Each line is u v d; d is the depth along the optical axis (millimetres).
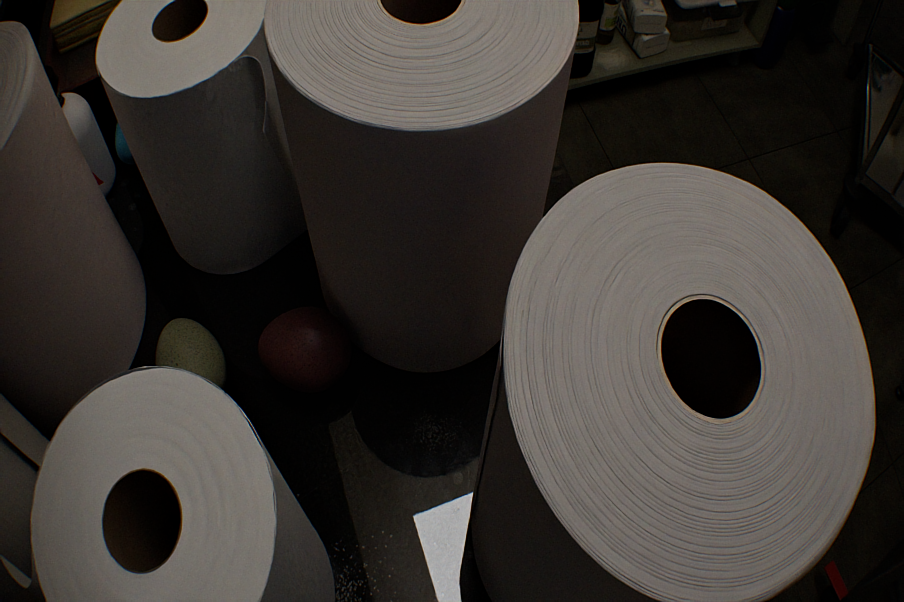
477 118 340
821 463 258
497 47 363
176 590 286
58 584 282
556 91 368
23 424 393
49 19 780
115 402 327
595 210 314
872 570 1152
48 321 435
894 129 1692
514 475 292
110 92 433
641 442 265
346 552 491
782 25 1844
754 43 1902
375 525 501
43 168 390
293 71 354
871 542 1331
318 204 427
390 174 364
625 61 1830
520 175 396
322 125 354
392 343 522
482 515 410
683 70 1991
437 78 351
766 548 243
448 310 479
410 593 479
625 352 282
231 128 472
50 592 279
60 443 315
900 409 1484
